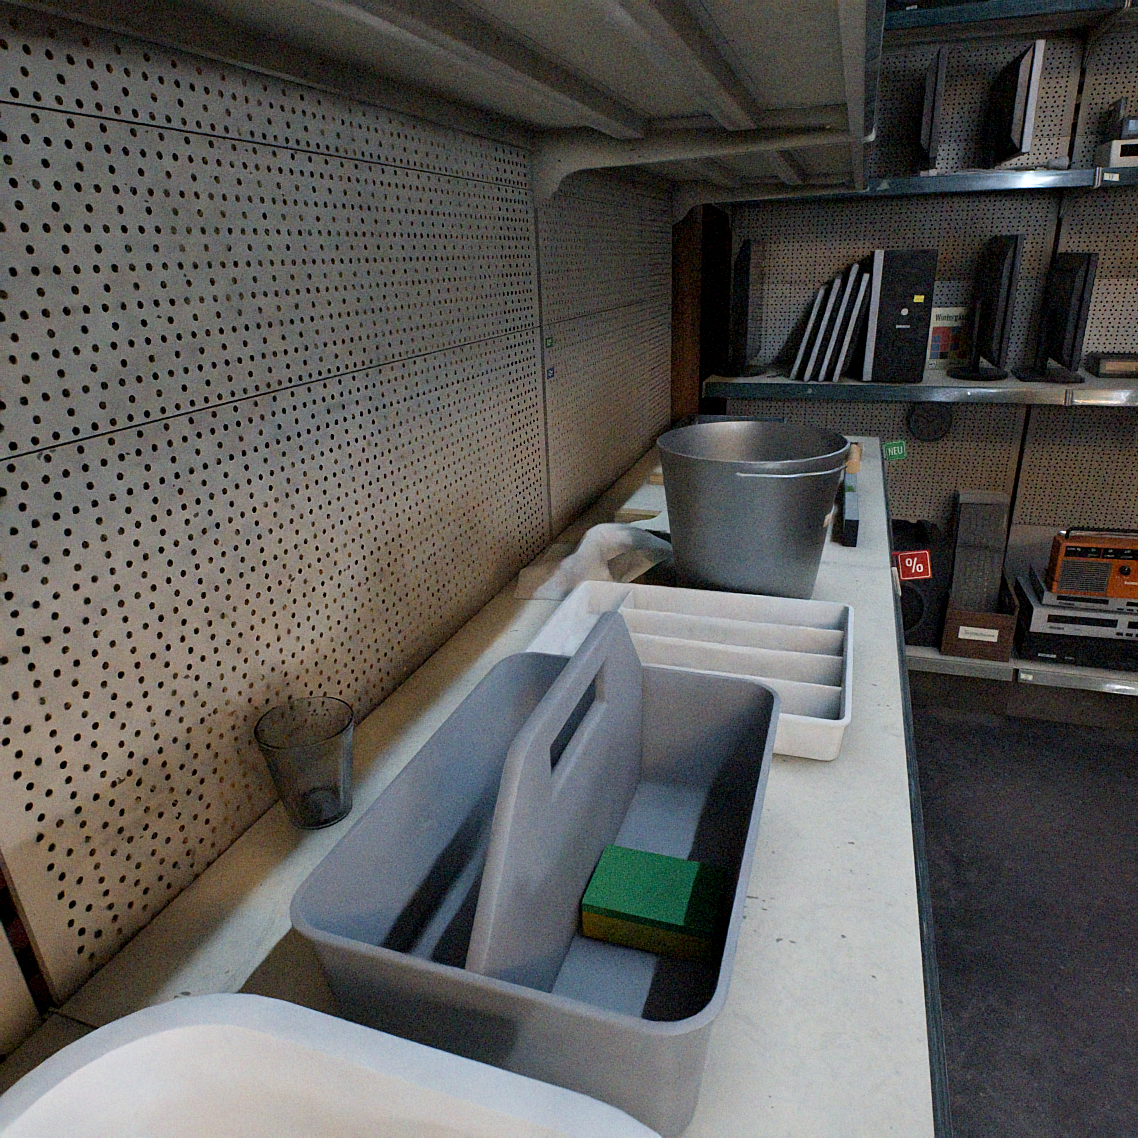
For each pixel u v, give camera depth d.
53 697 0.519
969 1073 1.423
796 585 1.054
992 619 2.428
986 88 2.308
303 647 0.911
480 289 1.059
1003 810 2.094
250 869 0.659
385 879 0.555
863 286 2.207
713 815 0.699
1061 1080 1.402
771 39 0.710
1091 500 2.612
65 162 0.492
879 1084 0.468
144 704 0.591
